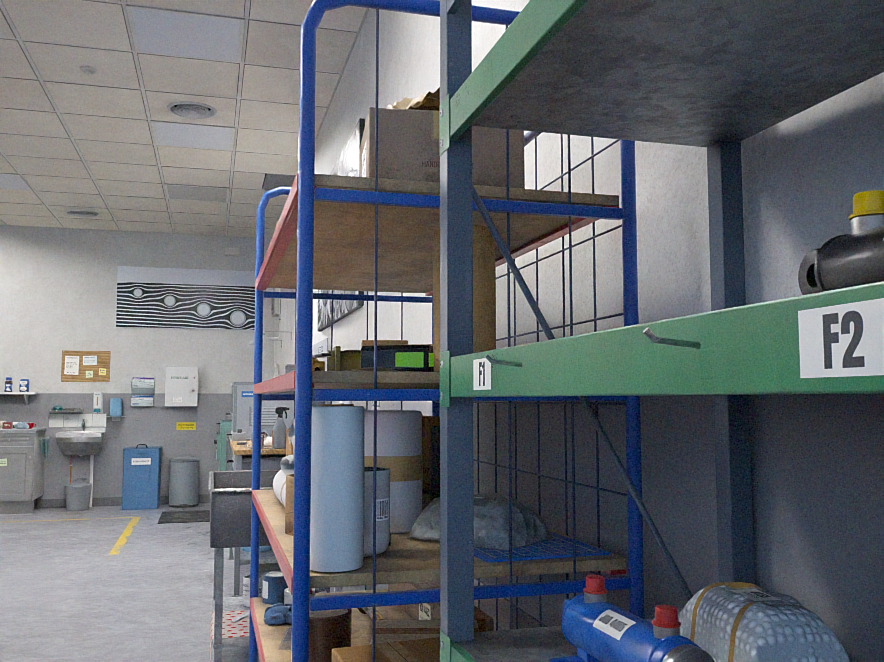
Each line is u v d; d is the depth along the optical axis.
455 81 1.077
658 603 1.402
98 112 5.734
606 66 0.915
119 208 8.615
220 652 3.398
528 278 2.012
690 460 1.318
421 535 1.502
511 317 2.121
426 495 2.223
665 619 0.790
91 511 9.036
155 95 5.415
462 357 0.981
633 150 1.380
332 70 5.008
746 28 0.821
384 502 1.365
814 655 0.873
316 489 1.241
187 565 6.091
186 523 8.155
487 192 1.331
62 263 9.562
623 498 1.528
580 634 0.905
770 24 0.812
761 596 0.957
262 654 1.814
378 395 1.235
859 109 0.987
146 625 4.474
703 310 1.292
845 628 0.991
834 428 1.016
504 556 1.342
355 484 1.251
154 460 9.266
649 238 1.457
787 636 0.876
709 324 0.495
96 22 4.367
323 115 5.799
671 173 1.391
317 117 5.840
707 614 0.969
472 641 1.020
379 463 1.593
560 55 0.885
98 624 4.495
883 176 0.950
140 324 9.710
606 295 1.612
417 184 1.301
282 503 1.866
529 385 0.773
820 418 1.039
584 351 0.660
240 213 8.852
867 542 0.961
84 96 5.430
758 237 1.165
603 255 1.628
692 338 0.512
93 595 5.160
